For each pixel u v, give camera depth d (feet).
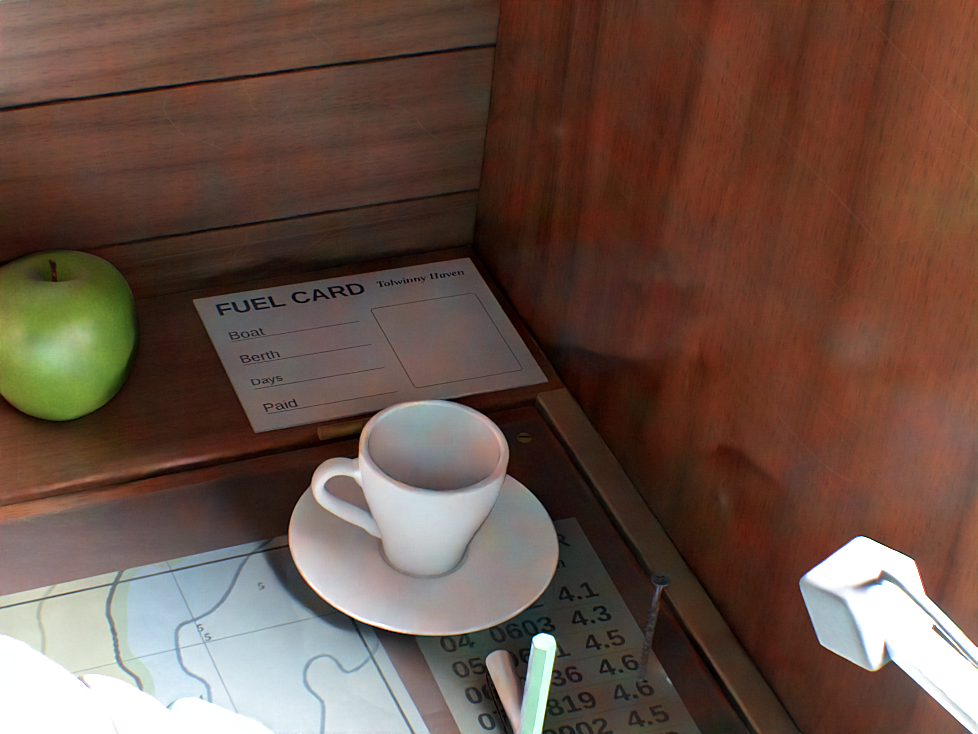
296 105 3.600
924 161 2.553
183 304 3.701
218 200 3.657
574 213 3.492
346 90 3.620
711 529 3.234
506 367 3.643
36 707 1.473
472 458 3.218
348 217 3.787
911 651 1.867
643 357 3.348
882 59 2.597
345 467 3.109
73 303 3.297
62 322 3.285
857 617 1.859
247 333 3.647
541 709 2.371
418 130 3.729
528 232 3.676
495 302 3.780
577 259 3.512
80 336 3.295
